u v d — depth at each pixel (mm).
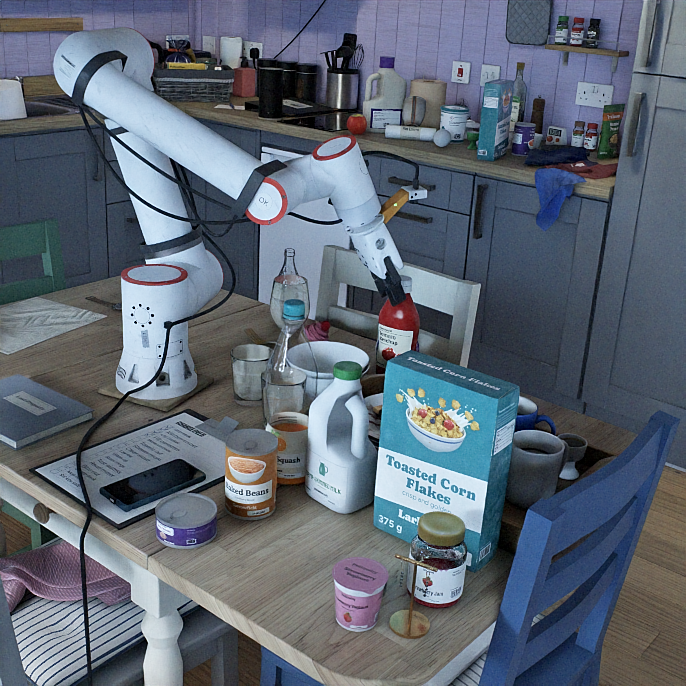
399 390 1265
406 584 1239
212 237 4257
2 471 1471
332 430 1383
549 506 1149
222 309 2174
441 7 3878
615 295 3064
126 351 1696
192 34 4812
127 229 4081
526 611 1183
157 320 1650
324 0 4233
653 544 2716
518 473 1398
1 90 3656
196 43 4835
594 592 1421
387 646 1124
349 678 1072
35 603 1558
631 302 3042
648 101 2834
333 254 2151
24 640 1475
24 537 2587
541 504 1150
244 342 1992
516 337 3357
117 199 3995
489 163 3222
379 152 1681
